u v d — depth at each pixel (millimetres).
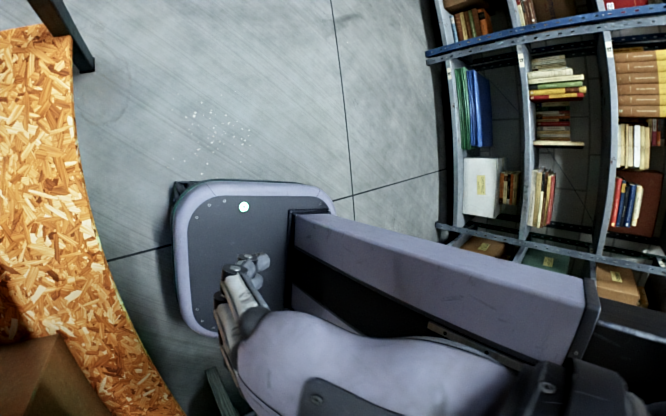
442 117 1466
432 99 1378
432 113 1387
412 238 416
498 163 1193
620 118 680
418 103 1290
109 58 500
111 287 405
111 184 555
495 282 227
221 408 590
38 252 313
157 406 459
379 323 367
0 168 258
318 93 905
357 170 1062
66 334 342
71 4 398
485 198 1276
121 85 534
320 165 947
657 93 421
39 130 299
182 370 701
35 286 308
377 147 1121
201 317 500
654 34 459
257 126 786
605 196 697
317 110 911
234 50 703
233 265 116
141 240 616
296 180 894
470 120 1239
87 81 477
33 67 270
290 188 606
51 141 317
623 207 659
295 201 613
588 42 771
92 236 380
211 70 674
